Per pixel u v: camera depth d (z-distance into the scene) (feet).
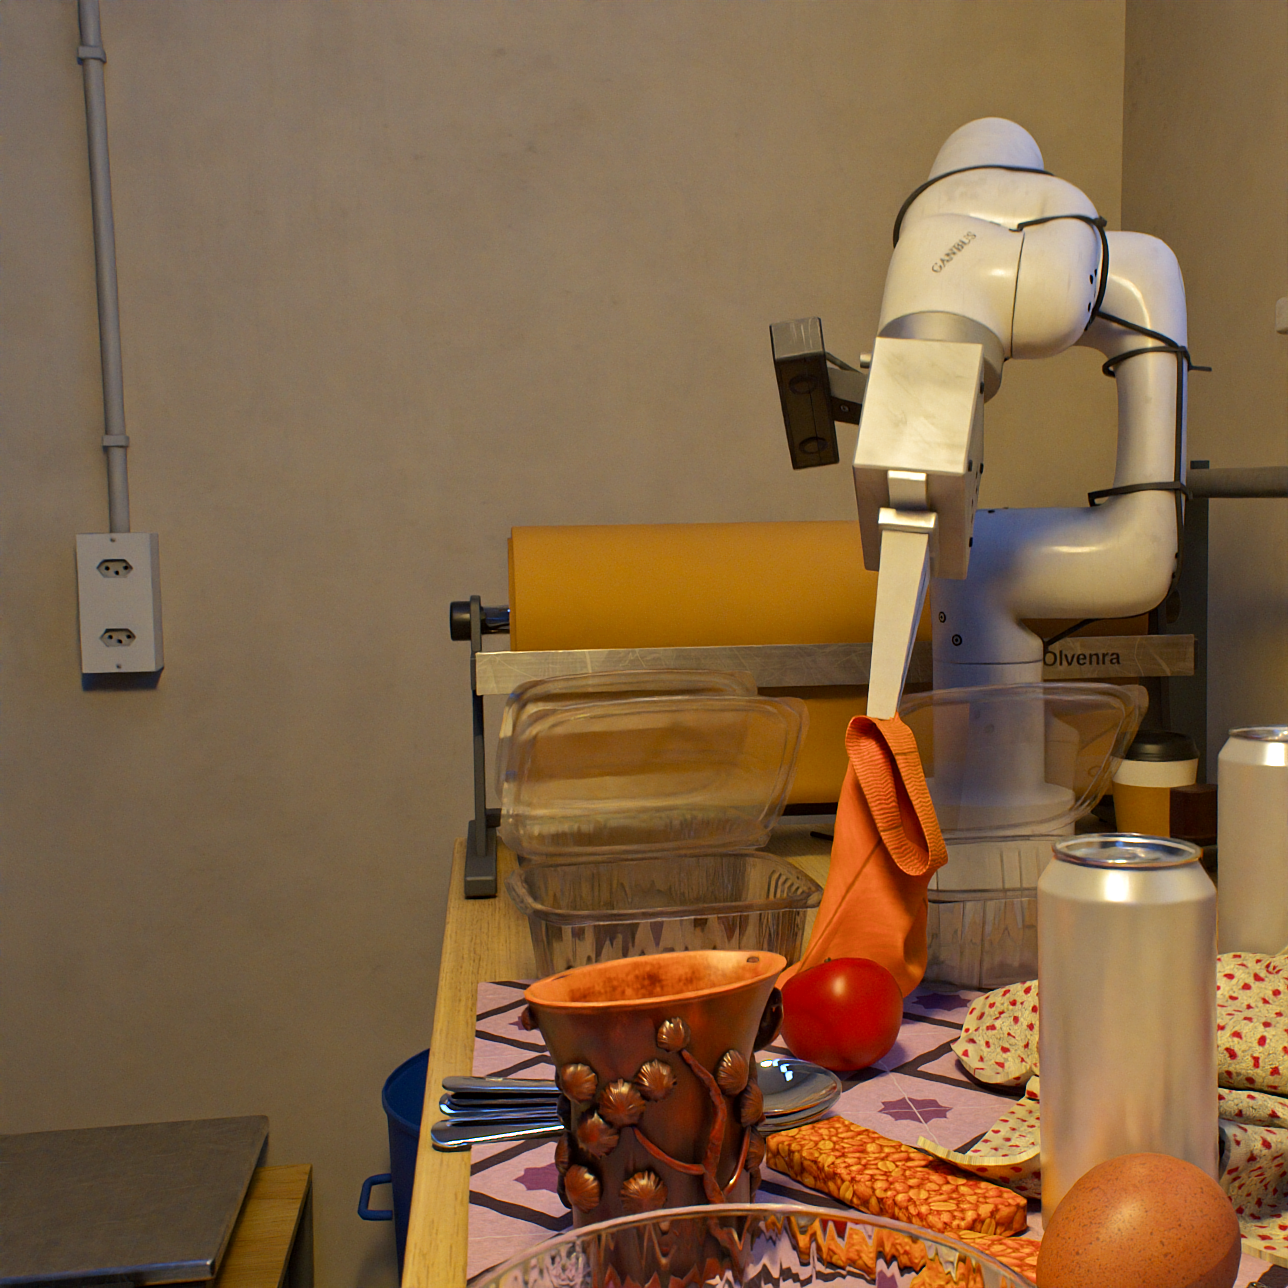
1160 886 2.189
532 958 3.832
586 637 4.513
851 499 6.824
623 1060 2.185
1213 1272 2.027
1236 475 4.799
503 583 6.693
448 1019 3.404
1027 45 6.761
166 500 6.526
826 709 4.609
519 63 6.547
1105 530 4.131
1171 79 6.353
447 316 6.589
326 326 6.541
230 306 6.497
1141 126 6.638
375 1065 6.786
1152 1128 2.200
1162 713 4.850
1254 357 5.702
